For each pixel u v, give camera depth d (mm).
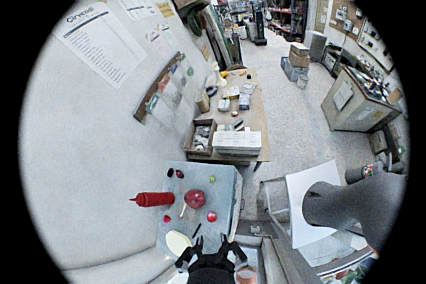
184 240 292
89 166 184
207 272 74
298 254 305
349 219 85
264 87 1724
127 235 262
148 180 447
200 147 722
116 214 249
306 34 1081
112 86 246
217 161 1510
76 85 108
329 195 207
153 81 437
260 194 1139
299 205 340
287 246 419
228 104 775
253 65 2108
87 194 159
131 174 357
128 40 233
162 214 386
